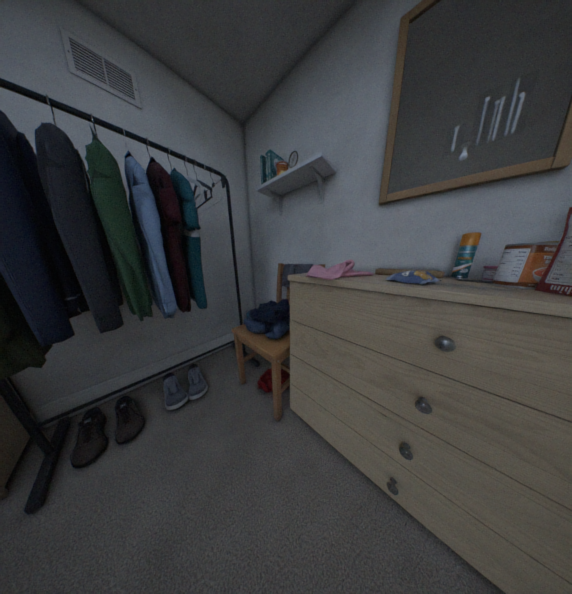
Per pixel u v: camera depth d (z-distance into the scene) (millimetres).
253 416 793
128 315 880
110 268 595
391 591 348
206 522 456
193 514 471
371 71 603
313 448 655
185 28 663
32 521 433
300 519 465
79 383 773
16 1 474
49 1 520
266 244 1297
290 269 1002
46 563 367
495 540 312
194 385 920
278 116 953
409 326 354
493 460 295
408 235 640
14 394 498
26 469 550
